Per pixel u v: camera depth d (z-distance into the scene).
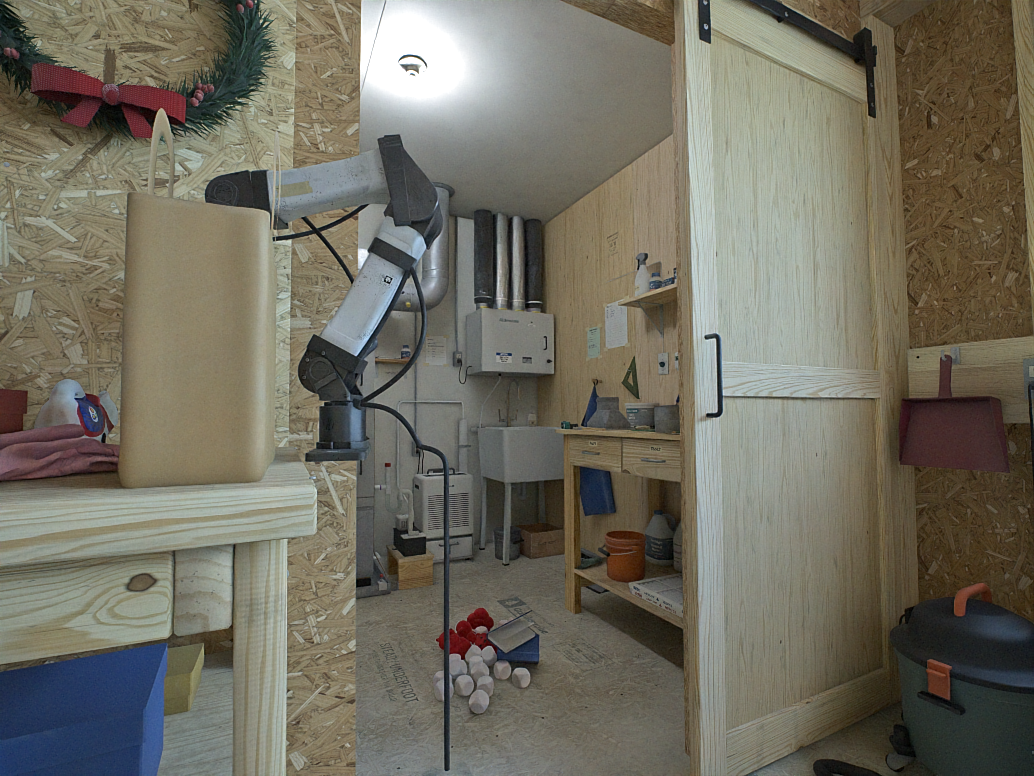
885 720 1.514
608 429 2.282
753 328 1.383
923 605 1.303
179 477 0.388
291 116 0.899
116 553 0.328
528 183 3.166
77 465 0.454
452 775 1.304
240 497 0.360
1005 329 1.509
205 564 0.374
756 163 1.418
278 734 0.390
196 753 0.574
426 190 0.670
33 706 0.459
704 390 1.265
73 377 0.748
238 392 0.407
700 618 1.228
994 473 1.528
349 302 0.677
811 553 1.453
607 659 1.924
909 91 1.749
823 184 1.554
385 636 2.136
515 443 3.167
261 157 0.874
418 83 2.061
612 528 3.035
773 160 1.452
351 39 0.974
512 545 3.251
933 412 1.517
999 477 1.517
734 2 1.444
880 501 1.603
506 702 1.639
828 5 1.686
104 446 0.527
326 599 0.913
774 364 1.415
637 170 2.865
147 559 0.358
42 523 0.311
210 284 0.403
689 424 1.264
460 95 2.282
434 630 2.195
